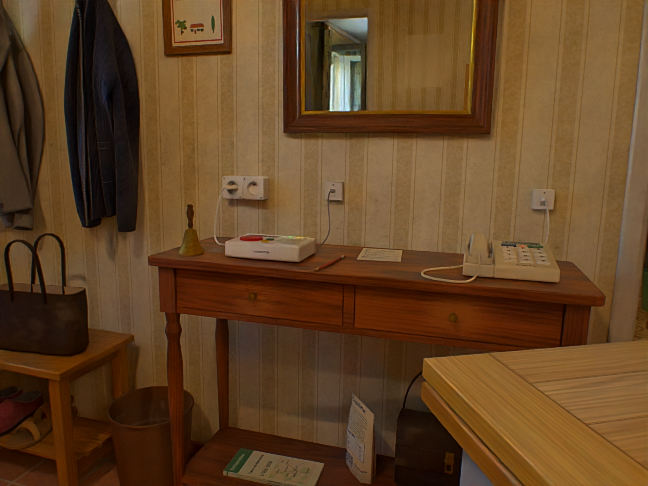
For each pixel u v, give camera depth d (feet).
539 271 3.223
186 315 5.238
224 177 4.719
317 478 4.170
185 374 5.360
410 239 4.437
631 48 3.724
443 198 4.301
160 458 4.596
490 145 4.125
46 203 5.548
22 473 5.165
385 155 4.386
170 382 4.041
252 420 5.206
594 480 1.265
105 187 4.813
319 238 4.681
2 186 4.985
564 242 4.075
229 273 3.739
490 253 3.438
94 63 4.542
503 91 4.032
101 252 5.430
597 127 3.876
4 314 4.681
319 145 4.542
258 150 4.720
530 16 3.889
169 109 4.923
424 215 4.369
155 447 4.547
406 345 4.599
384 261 3.832
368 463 4.151
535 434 1.483
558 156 3.989
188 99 4.846
